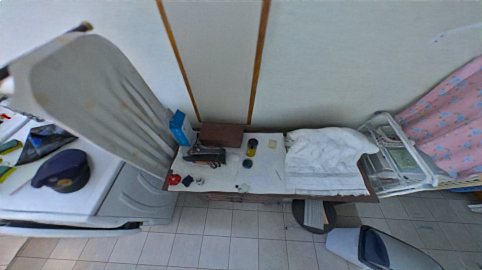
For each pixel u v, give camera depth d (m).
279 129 1.291
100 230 0.758
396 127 0.881
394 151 1.056
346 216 1.476
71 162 0.662
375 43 0.655
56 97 0.448
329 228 1.035
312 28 0.618
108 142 0.619
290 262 1.260
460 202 1.577
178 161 0.987
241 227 1.402
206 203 1.518
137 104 0.778
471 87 0.708
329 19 0.588
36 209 0.623
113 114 0.639
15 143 0.777
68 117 0.479
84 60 0.521
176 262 1.244
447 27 0.591
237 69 0.767
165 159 1.052
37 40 0.723
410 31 0.609
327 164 0.982
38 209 0.623
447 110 0.788
